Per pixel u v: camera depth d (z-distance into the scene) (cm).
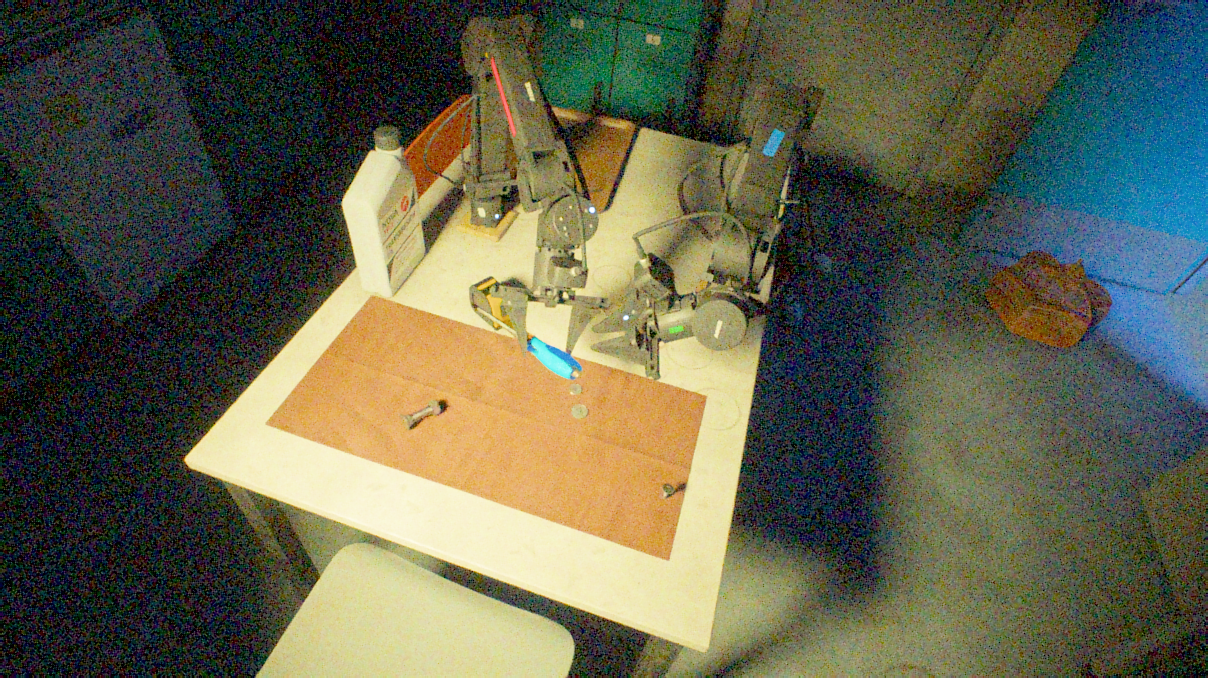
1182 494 164.7
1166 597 164.4
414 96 312.5
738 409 101.1
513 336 107.6
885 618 154.3
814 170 295.8
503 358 104.0
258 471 86.2
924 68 252.1
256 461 87.2
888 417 198.3
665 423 97.8
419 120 297.1
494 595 150.0
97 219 173.8
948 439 194.3
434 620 102.2
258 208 240.0
